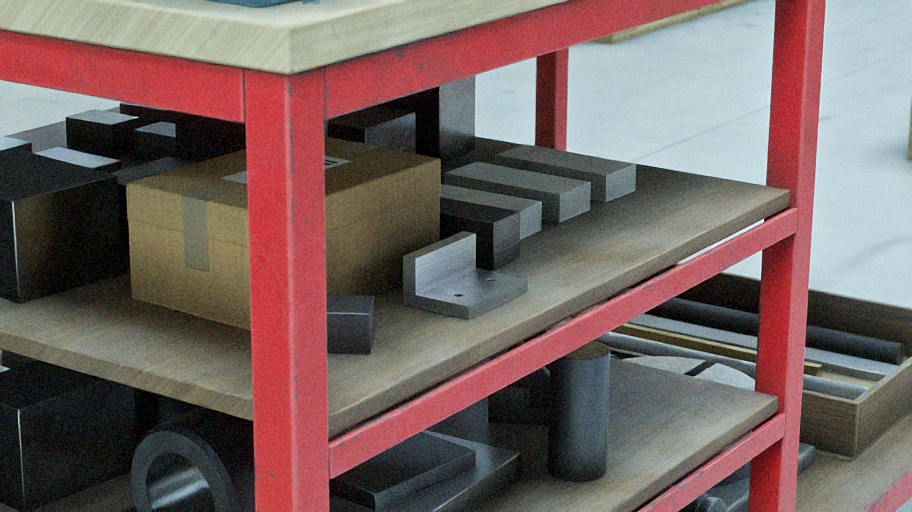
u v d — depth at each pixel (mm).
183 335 1413
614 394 1860
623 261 1588
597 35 1451
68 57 1264
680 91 4968
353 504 1576
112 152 1904
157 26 1207
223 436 1421
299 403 1228
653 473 1684
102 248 1527
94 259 1523
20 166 1547
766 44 5557
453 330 1427
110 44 1234
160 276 1465
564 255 1602
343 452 1276
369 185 1471
